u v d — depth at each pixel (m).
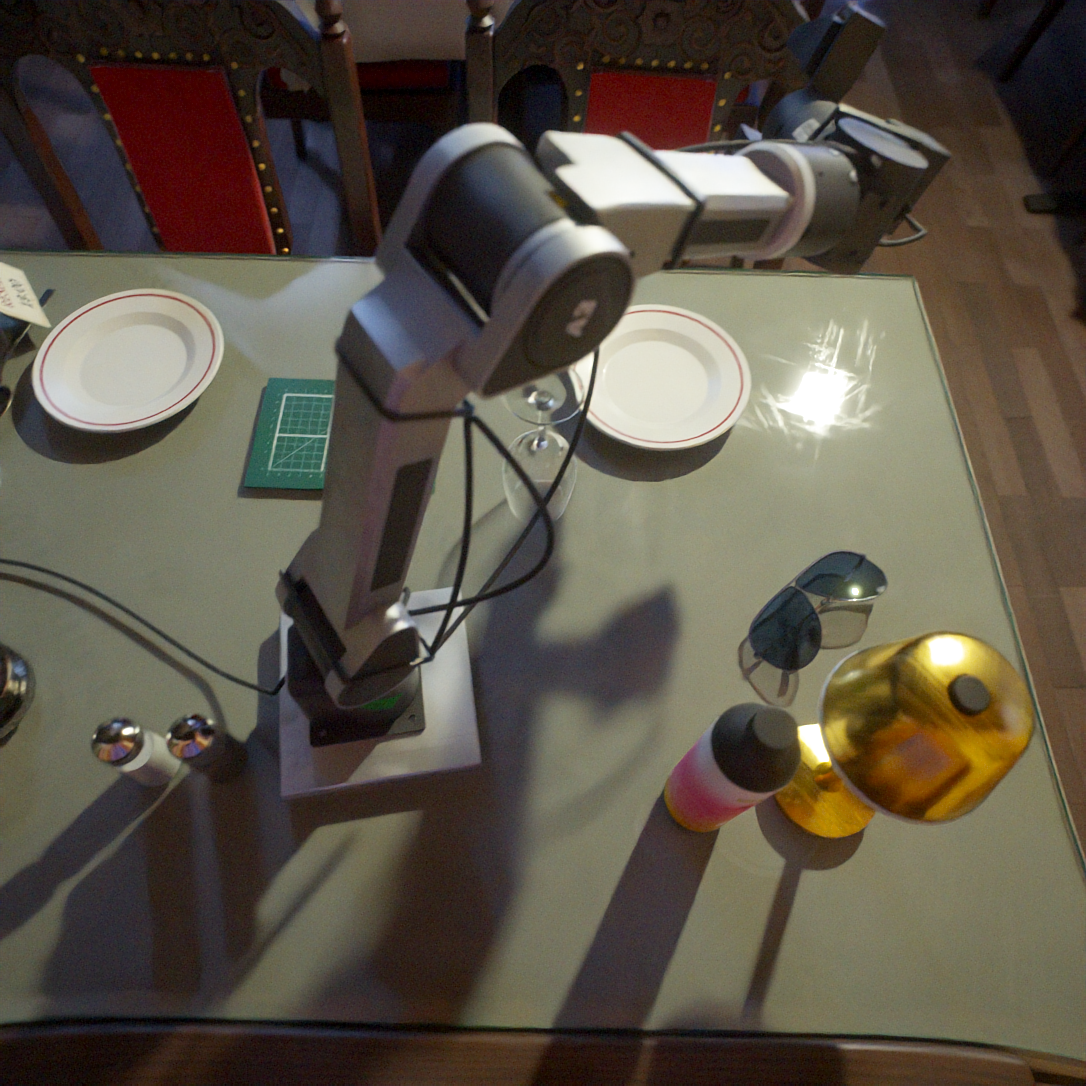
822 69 0.530
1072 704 1.423
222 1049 0.507
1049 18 2.186
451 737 0.610
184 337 0.812
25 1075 0.503
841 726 0.457
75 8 0.841
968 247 1.993
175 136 0.930
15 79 0.916
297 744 0.606
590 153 0.332
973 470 1.665
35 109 2.191
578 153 0.328
